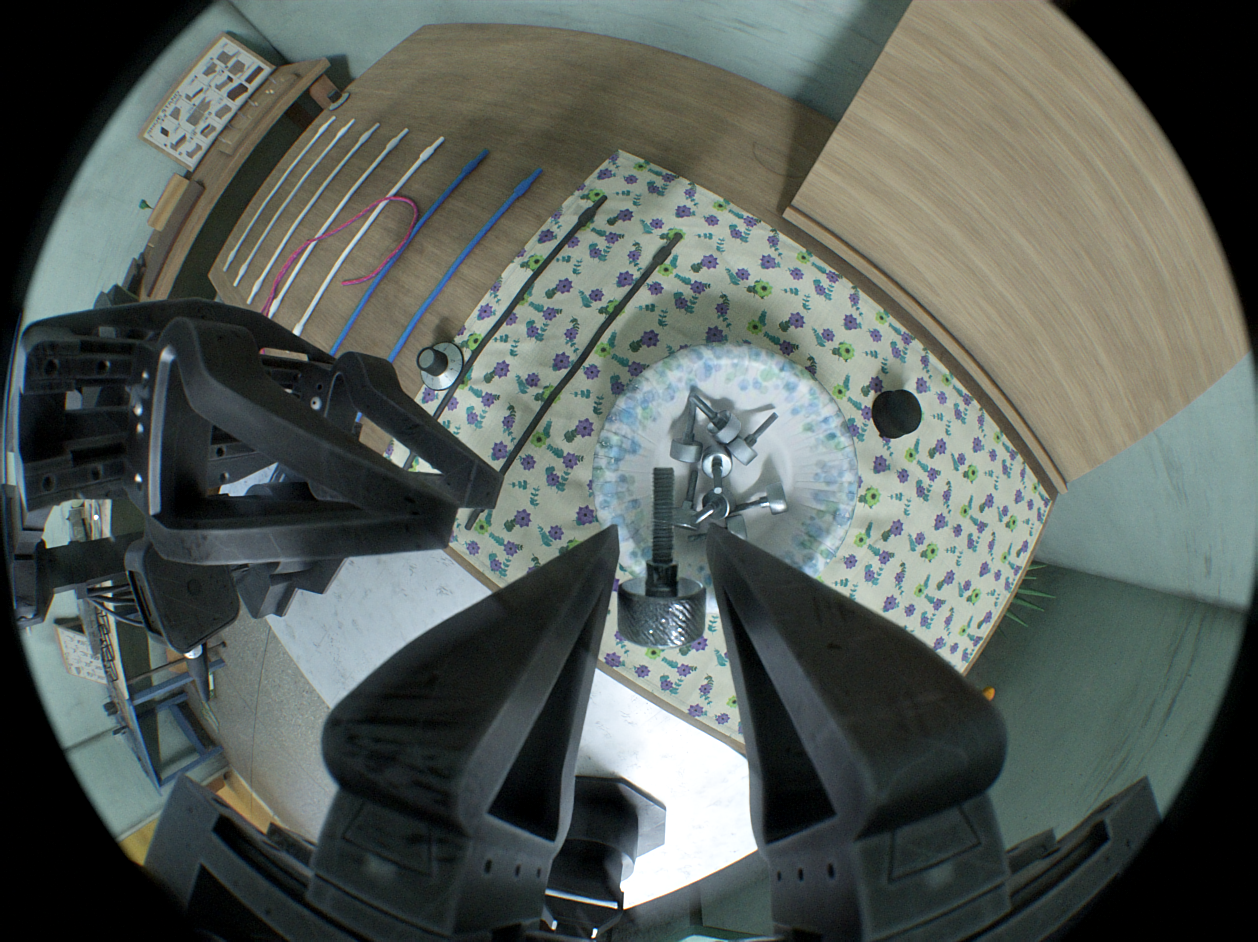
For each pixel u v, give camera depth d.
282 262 0.337
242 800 1.313
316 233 0.332
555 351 0.311
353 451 0.059
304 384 0.101
